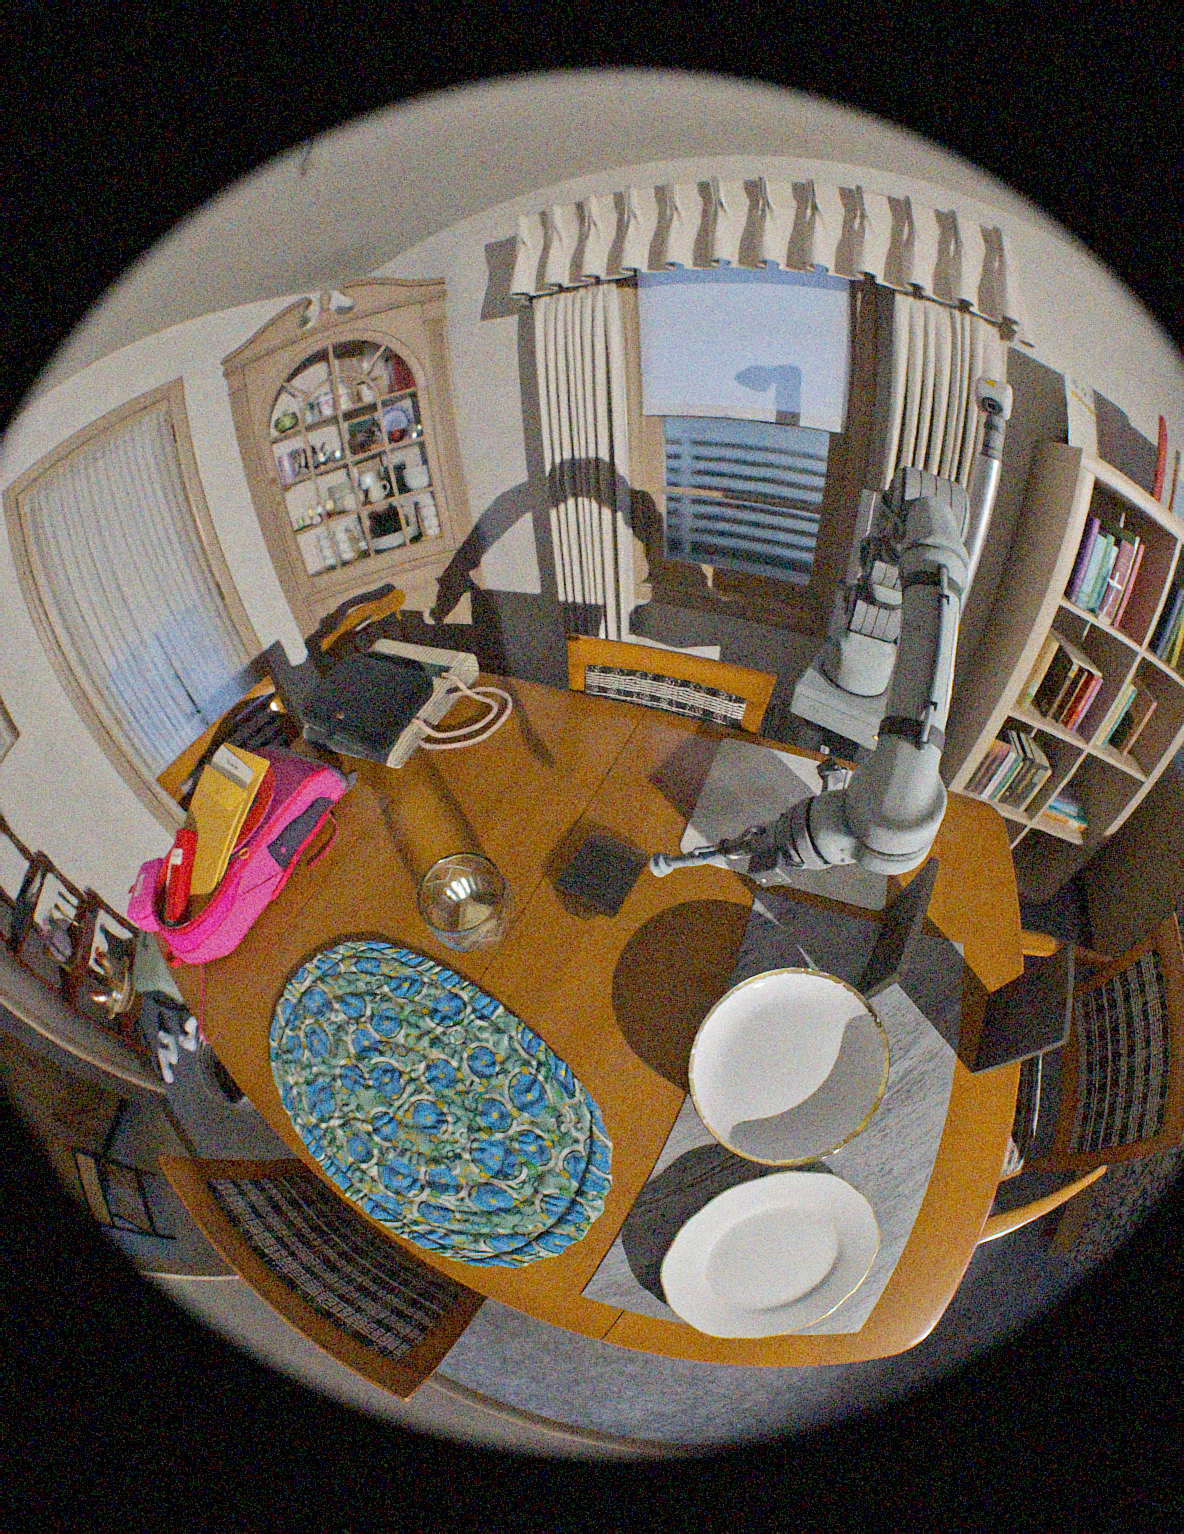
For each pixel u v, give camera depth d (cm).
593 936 58.1
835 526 111.2
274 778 68.0
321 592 155.8
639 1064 44.9
